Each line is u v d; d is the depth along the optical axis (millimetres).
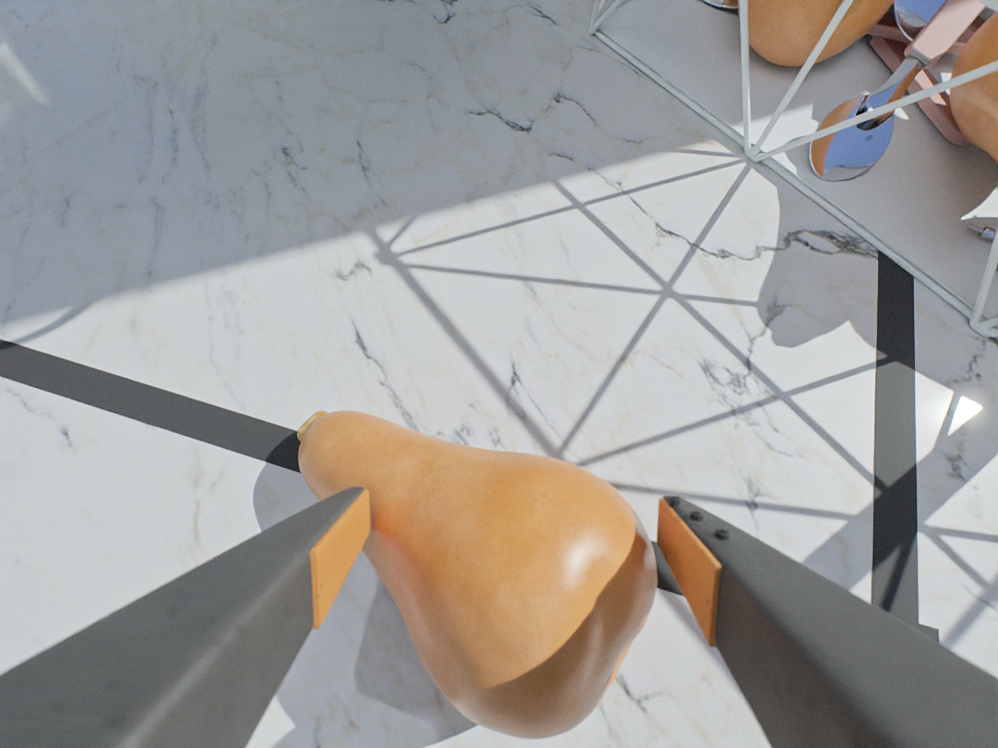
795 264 216
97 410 193
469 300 211
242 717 72
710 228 224
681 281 213
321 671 157
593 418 189
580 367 198
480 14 288
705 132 248
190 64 273
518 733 111
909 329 202
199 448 186
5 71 273
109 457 185
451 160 243
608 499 122
